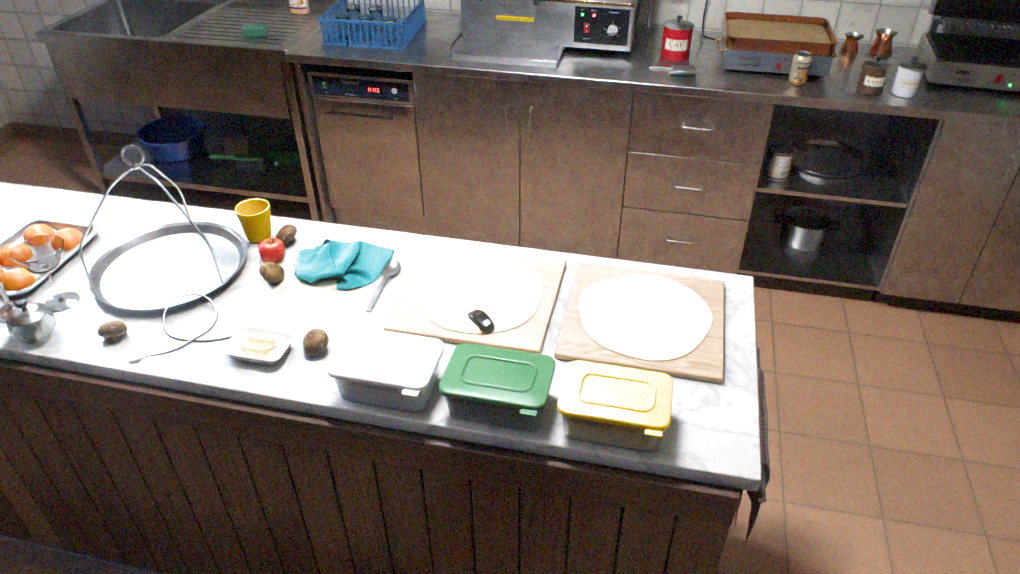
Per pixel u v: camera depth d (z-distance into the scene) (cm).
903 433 259.2
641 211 308.2
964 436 257.9
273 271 173.2
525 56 286.7
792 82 270.6
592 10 285.5
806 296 319.7
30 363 159.7
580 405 133.5
